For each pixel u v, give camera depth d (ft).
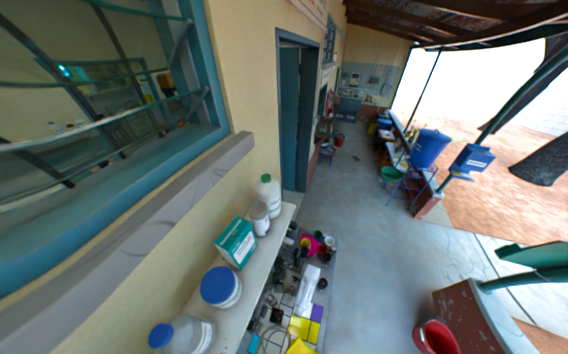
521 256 2.582
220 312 1.373
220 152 1.391
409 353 3.733
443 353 3.450
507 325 2.882
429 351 3.390
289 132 6.532
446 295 4.257
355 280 5.393
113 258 0.661
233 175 1.829
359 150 12.641
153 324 1.086
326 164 11.034
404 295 4.916
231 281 1.330
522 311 4.334
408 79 31.317
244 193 2.181
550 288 4.834
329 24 5.773
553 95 18.343
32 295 0.520
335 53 8.453
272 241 1.971
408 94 33.097
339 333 4.218
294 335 2.536
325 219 7.486
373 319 4.449
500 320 2.939
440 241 6.428
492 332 2.912
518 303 4.504
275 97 2.421
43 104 4.335
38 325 0.483
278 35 1.986
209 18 1.028
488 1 4.247
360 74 14.737
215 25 1.070
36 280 0.556
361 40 13.188
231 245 1.364
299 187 8.661
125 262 0.718
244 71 1.557
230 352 1.146
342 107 17.684
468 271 5.339
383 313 4.556
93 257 0.635
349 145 13.272
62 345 0.637
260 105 2.045
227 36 1.213
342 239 6.674
